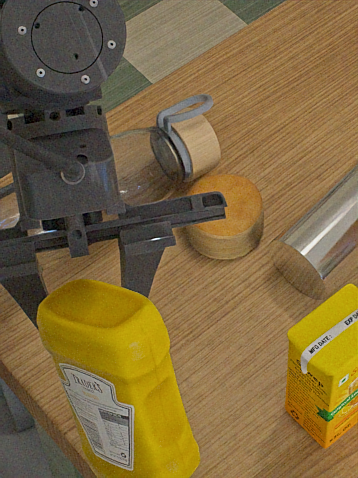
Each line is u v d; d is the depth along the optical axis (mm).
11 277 631
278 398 806
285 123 946
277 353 826
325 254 812
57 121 636
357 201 829
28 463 1734
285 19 1012
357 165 852
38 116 646
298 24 1009
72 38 580
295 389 763
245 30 1005
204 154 880
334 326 717
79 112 646
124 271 656
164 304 849
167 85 970
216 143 884
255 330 837
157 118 880
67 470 1121
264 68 980
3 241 638
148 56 2214
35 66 575
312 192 906
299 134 939
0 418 1776
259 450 784
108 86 2172
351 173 847
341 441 788
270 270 866
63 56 579
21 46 573
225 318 843
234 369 819
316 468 777
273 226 888
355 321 719
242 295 854
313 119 948
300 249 810
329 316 722
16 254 637
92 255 874
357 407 772
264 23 1010
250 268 867
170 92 965
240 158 926
